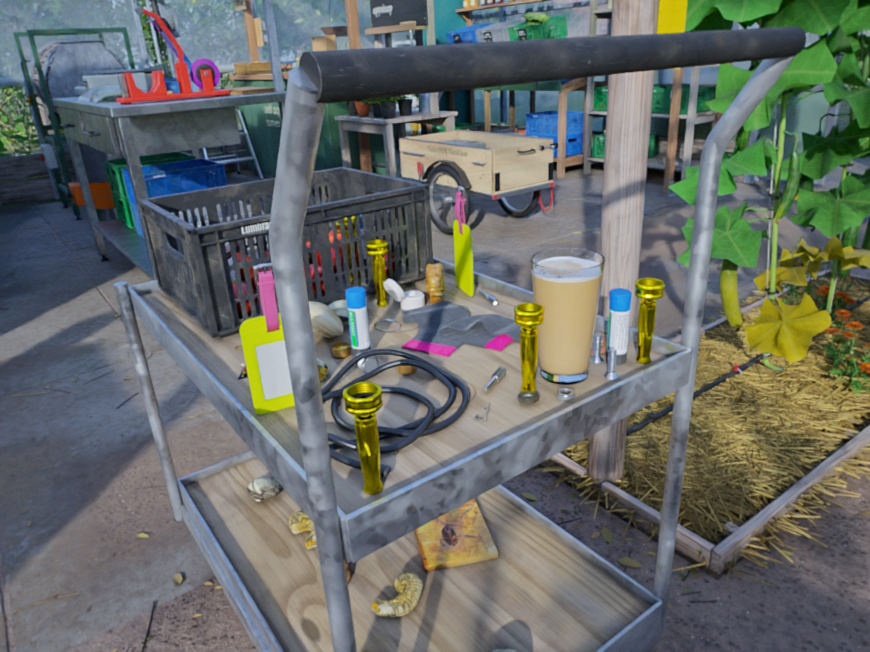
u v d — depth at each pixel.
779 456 1.533
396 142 6.900
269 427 0.711
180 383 2.183
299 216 0.415
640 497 1.438
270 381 0.731
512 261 3.229
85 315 2.845
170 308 1.080
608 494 1.455
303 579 1.062
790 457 1.526
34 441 1.888
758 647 1.122
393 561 1.088
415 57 0.371
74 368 2.340
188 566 1.381
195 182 3.036
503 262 3.222
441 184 3.675
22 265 3.654
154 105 2.289
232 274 1.091
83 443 1.863
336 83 0.345
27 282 3.347
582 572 1.043
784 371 1.905
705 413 1.718
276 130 5.372
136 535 1.480
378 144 4.875
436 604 0.999
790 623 1.164
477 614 0.977
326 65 0.340
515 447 0.640
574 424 0.689
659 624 0.972
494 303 1.013
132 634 1.220
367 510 0.546
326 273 1.017
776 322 1.617
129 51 4.472
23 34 4.767
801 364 1.932
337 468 0.633
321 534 0.531
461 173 3.509
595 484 1.498
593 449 1.472
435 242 3.628
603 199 1.259
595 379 0.772
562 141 5.049
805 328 1.560
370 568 1.076
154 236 1.091
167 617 1.253
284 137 0.371
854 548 1.323
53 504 1.606
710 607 1.206
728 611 1.195
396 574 1.061
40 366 2.372
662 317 2.473
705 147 0.710
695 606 1.210
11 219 4.847
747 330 1.650
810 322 1.557
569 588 1.013
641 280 0.779
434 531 1.133
